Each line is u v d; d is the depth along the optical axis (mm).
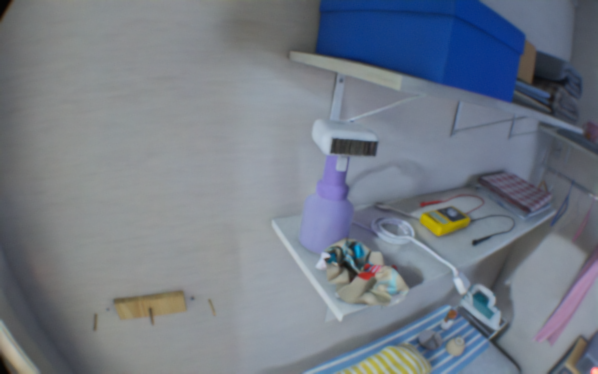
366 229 706
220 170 590
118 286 585
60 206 451
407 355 981
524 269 1648
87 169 456
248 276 747
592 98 1101
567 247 1350
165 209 569
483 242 708
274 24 505
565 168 1350
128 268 580
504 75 358
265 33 506
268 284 792
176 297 651
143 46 418
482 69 331
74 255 503
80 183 459
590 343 962
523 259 1659
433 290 1323
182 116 508
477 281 1636
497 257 1643
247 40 498
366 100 672
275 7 489
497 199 943
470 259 637
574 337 1212
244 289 761
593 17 924
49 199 433
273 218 702
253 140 595
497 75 350
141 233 564
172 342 734
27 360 358
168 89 474
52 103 372
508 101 388
